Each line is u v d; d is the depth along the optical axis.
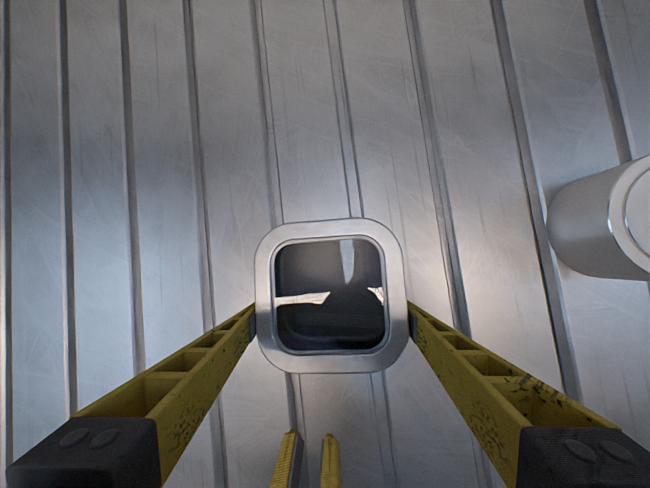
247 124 0.196
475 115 0.176
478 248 0.170
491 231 0.170
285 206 0.188
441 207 0.186
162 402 0.065
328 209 0.184
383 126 0.183
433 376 0.167
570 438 0.053
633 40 0.168
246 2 0.204
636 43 0.168
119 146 0.208
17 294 0.209
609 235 0.126
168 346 0.190
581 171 0.166
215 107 0.200
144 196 0.202
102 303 0.199
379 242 0.127
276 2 0.201
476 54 0.179
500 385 0.071
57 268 0.206
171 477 0.183
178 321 0.191
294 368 0.128
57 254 0.207
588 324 0.159
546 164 0.169
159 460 0.061
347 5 0.194
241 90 0.199
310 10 0.197
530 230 0.167
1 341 0.208
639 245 0.121
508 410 0.061
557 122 0.170
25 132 0.220
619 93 0.168
